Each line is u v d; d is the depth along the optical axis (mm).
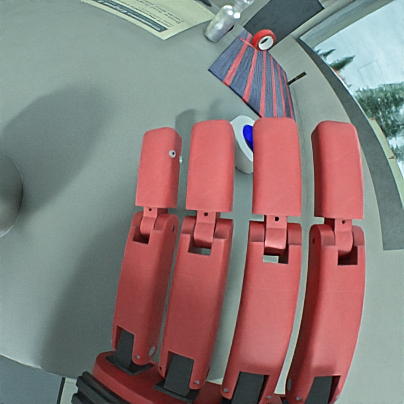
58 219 56
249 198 128
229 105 140
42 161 54
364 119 204
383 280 85
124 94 83
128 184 78
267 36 215
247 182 130
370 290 92
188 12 151
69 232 58
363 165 150
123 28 87
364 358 59
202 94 121
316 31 577
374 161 172
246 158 112
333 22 457
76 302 53
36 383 277
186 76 116
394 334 50
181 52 120
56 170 58
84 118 68
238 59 180
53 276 50
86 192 66
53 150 58
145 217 52
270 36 215
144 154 52
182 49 121
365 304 89
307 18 547
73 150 64
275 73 276
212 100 127
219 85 139
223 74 144
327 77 338
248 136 137
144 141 52
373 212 121
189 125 107
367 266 106
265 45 249
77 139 65
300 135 256
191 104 112
